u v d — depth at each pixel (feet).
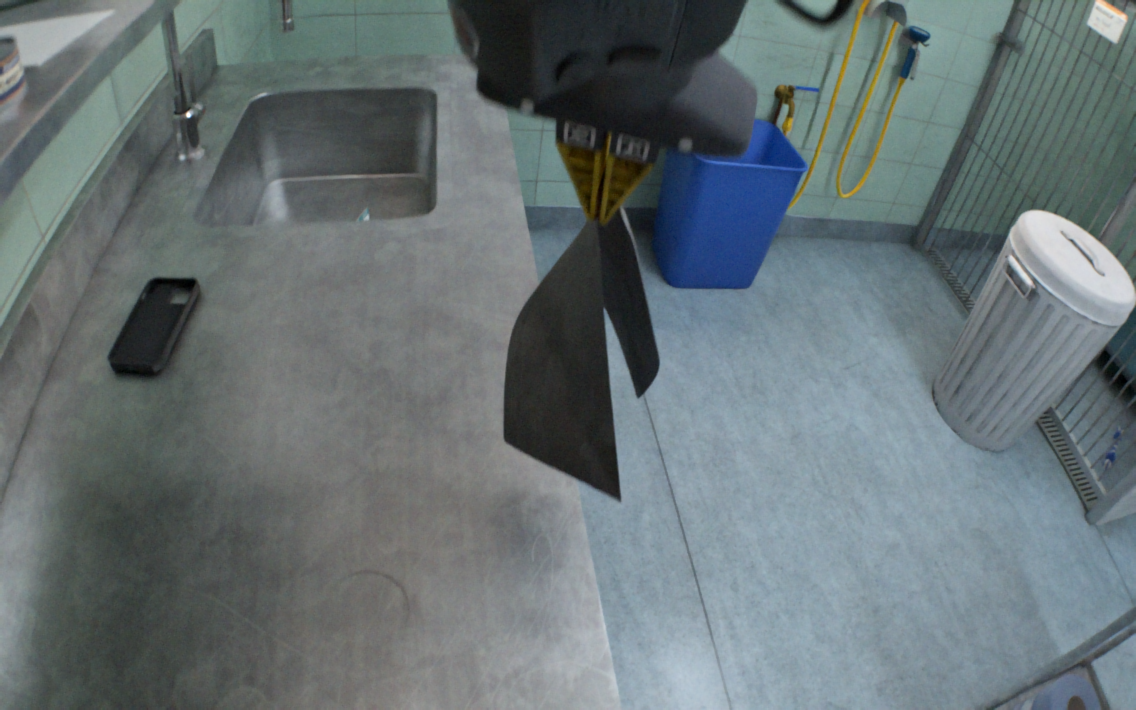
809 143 7.682
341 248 2.800
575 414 1.494
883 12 6.423
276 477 2.007
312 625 1.703
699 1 0.586
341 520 1.942
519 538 1.986
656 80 0.763
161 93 3.136
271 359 2.331
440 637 1.741
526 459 2.186
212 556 1.785
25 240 2.025
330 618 1.727
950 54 6.864
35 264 2.104
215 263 2.649
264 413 2.166
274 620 1.692
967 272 8.858
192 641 1.598
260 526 1.882
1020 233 5.377
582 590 1.894
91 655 1.491
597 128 0.912
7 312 1.919
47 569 1.626
